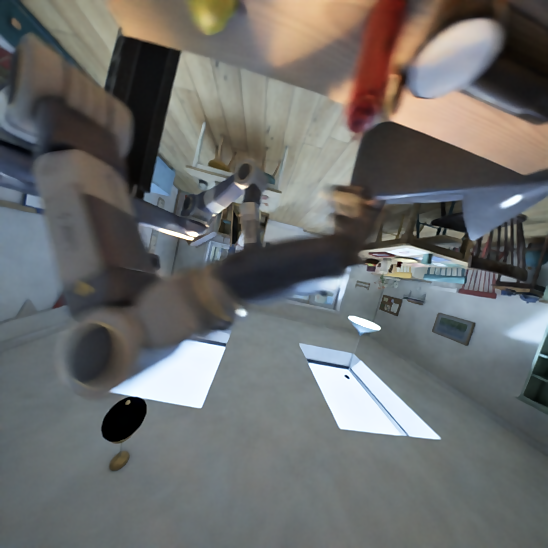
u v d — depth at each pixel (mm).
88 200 126
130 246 141
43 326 1546
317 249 88
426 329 2988
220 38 278
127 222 154
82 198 125
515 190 528
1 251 1162
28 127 142
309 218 3153
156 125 556
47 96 131
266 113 1147
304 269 101
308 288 117
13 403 926
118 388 93
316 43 257
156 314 103
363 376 2578
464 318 2474
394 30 191
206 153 1811
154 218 509
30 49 117
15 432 802
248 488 850
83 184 129
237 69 903
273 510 786
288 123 1187
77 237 117
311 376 1991
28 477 668
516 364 1857
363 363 2653
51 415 931
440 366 2627
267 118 1186
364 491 946
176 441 987
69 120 139
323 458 1090
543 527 870
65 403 1019
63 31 852
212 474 873
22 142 251
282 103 1046
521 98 223
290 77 317
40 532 541
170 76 549
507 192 553
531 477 1206
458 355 2434
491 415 1933
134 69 464
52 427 877
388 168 714
